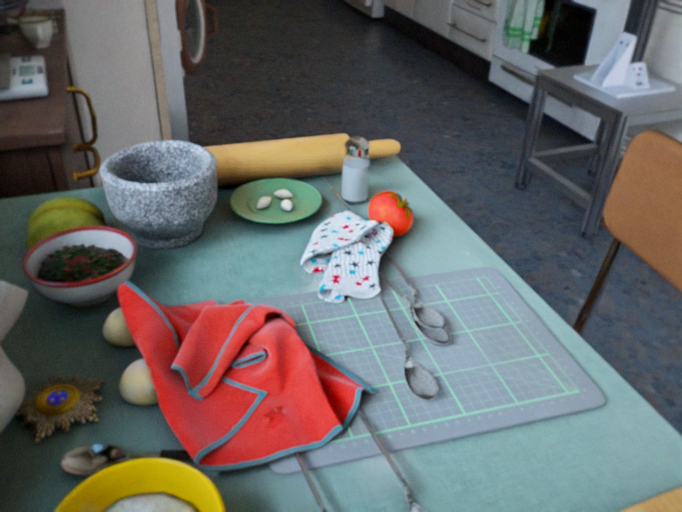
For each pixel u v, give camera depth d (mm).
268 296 676
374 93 3481
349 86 3569
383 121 3137
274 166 870
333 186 895
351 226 754
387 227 740
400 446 509
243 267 720
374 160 972
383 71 3819
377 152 926
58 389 541
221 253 743
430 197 876
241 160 856
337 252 714
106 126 1865
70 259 659
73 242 690
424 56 4112
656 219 885
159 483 441
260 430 515
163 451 489
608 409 554
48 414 518
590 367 598
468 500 473
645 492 483
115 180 689
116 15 1795
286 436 504
